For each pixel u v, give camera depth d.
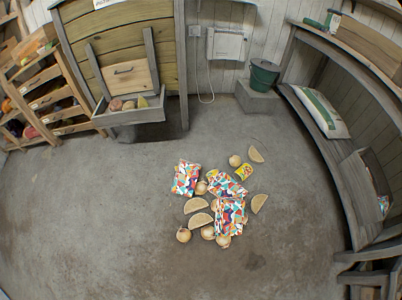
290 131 1.107
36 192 0.721
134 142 1.015
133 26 0.434
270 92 1.098
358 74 0.368
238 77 1.214
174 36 0.513
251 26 0.793
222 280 0.546
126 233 0.671
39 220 0.603
